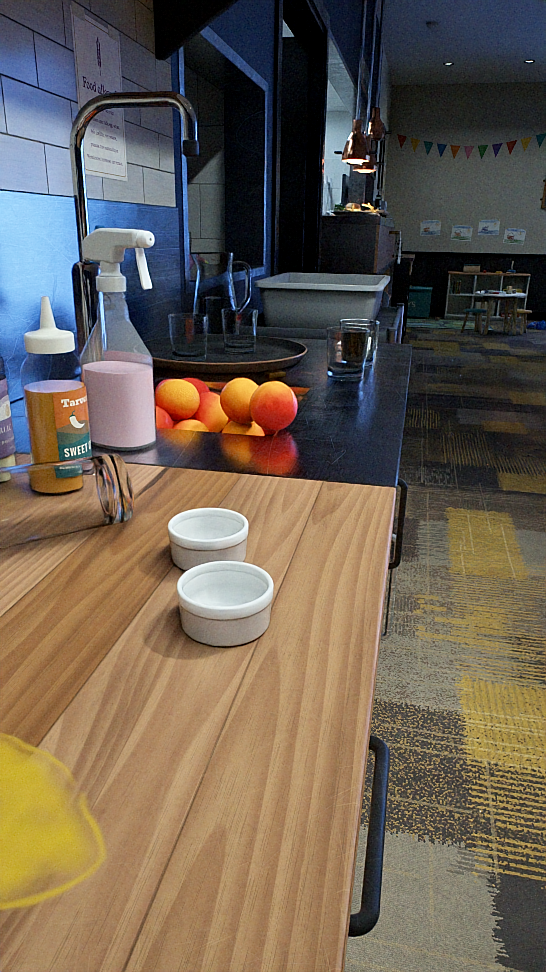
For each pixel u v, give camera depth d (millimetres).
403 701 1742
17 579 506
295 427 910
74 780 324
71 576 512
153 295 1511
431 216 9368
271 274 2743
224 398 916
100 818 303
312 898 268
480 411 4599
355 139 3985
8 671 402
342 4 3972
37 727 357
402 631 2048
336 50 3895
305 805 312
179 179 1645
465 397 4985
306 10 3049
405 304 6749
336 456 796
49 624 450
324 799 315
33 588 494
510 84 8626
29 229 1014
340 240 3965
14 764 332
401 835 1355
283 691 389
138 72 1347
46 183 1060
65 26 1072
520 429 4192
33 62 997
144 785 321
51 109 1055
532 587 2317
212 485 699
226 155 2479
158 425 921
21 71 970
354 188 6392
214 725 361
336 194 9527
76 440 654
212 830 298
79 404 647
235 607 416
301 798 316
